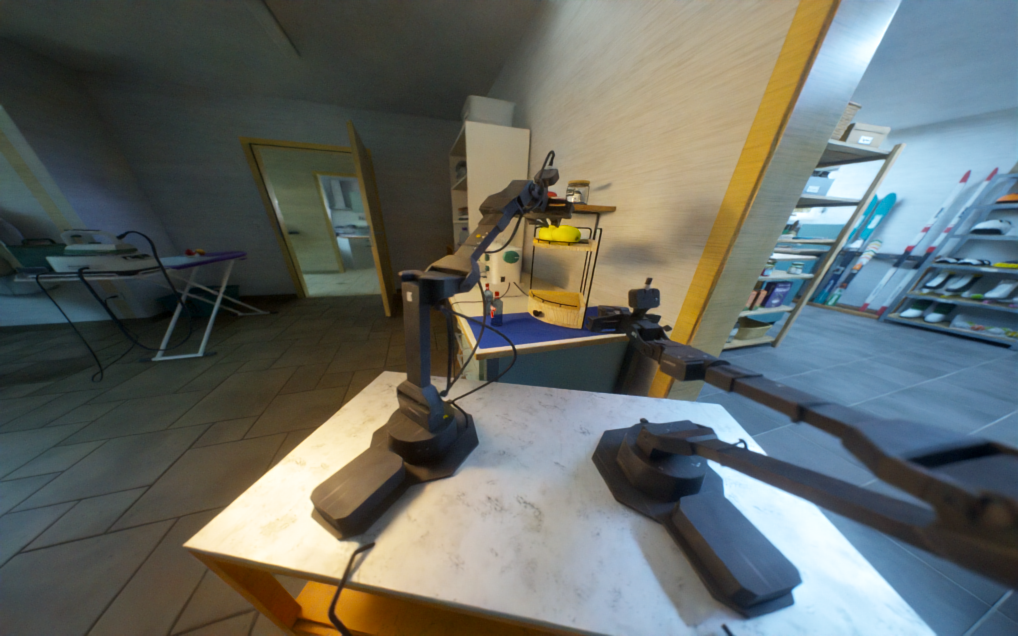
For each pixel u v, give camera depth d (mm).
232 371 1668
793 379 1724
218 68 1992
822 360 1988
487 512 409
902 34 1493
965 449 194
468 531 383
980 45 1565
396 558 351
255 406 1362
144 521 838
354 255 5097
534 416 617
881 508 214
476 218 1710
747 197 601
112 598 668
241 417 1285
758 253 690
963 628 650
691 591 325
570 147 1242
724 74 626
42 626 620
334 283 4060
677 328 809
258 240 2881
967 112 2424
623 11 872
